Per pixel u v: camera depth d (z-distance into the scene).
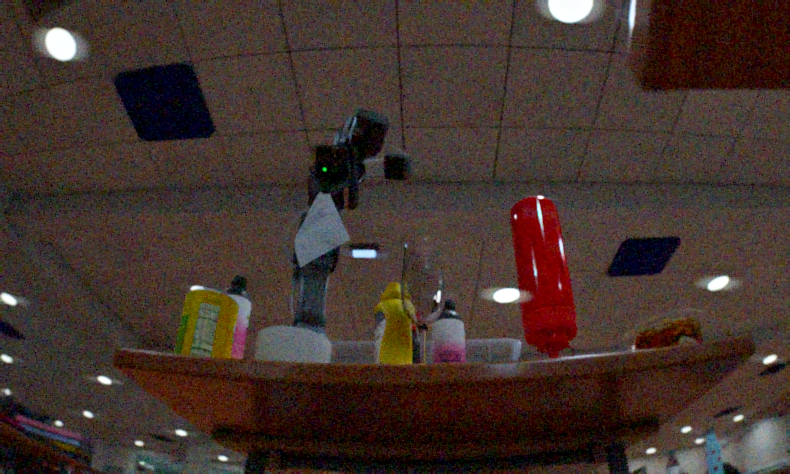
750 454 10.491
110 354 5.723
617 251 4.161
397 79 2.826
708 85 0.205
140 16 2.410
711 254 4.215
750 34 0.179
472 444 0.727
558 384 0.520
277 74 2.791
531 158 3.305
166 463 13.455
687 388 0.577
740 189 3.379
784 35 0.175
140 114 2.956
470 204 3.373
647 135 3.088
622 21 2.433
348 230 3.537
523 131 3.117
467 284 4.585
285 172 3.447
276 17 2.489
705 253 4.200
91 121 3.015
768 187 3.383
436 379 0.516
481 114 3.020
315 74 2.797
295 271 1.042
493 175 3.474
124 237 3.676
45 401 10.639
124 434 12.264
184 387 0.568
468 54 2.678
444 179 3.486
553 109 2.964
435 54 2.685
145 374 0.544
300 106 2.998
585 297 4.800
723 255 4.232
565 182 3.465
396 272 4.435
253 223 3.492
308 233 0.695
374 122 0.847
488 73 2.776
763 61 0.189
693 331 0.575
